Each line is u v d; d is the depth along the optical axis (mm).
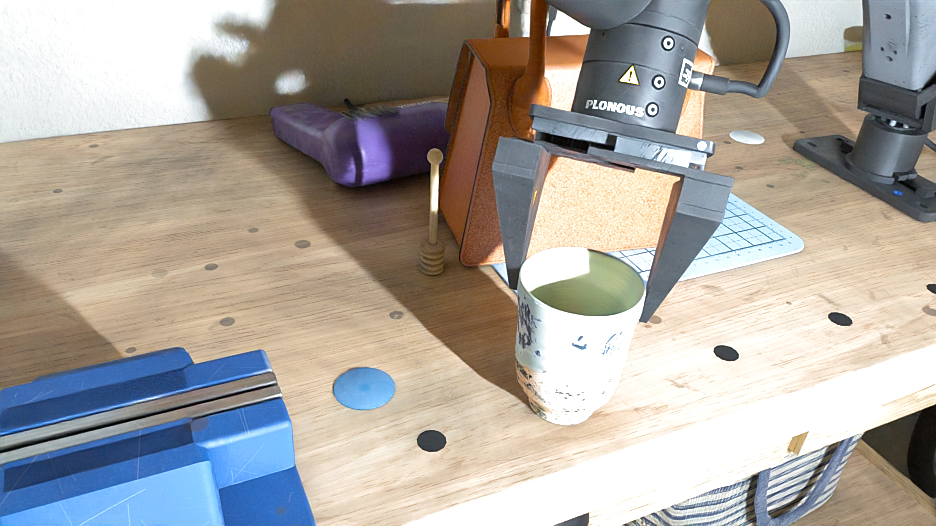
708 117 972
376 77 940
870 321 606
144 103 839
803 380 539
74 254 622
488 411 495
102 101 819
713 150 394
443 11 932
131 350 525
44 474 276
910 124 774
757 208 763
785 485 1092
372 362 529
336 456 455
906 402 750
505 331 568
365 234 676
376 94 952
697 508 1015
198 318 560
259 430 302
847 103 1048
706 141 393
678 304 611
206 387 321
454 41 960
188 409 308
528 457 463
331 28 884
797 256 686
